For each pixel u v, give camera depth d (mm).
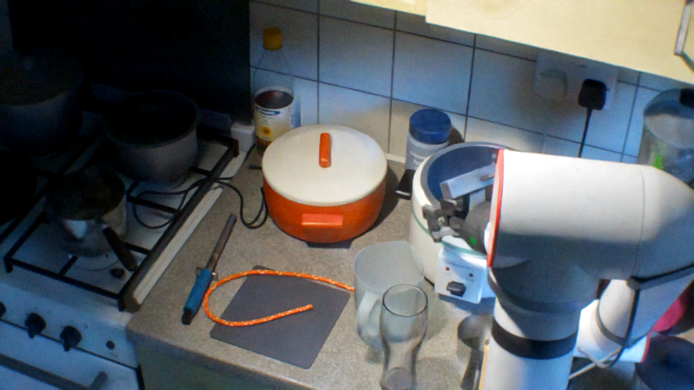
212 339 1652
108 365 1783
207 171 1961
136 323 1674
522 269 977
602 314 1248
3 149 2072
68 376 1861
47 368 1874
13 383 1965
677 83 1699
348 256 1811
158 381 1765
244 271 1764
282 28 1937
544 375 1033
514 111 1861
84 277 1789
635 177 959
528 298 985
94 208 1867
